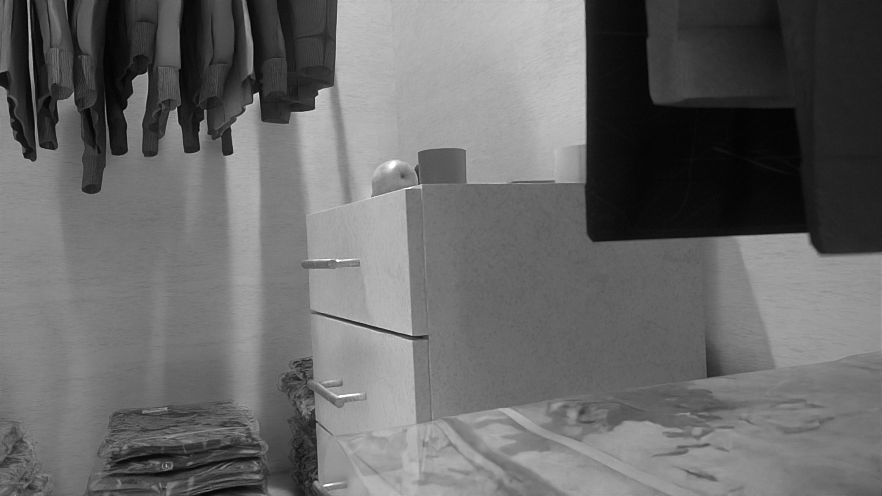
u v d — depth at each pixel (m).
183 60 1.549
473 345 0.767
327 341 1.067
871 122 0.170
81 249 1.647
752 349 0.861
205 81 1.217
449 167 1.165
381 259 0.820
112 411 1.666
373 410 0.874
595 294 0.828
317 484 0.990
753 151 0.279
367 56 1.919
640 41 0.275
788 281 0.810
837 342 0.757
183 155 1.735
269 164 1.814
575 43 1.167
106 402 1.662
